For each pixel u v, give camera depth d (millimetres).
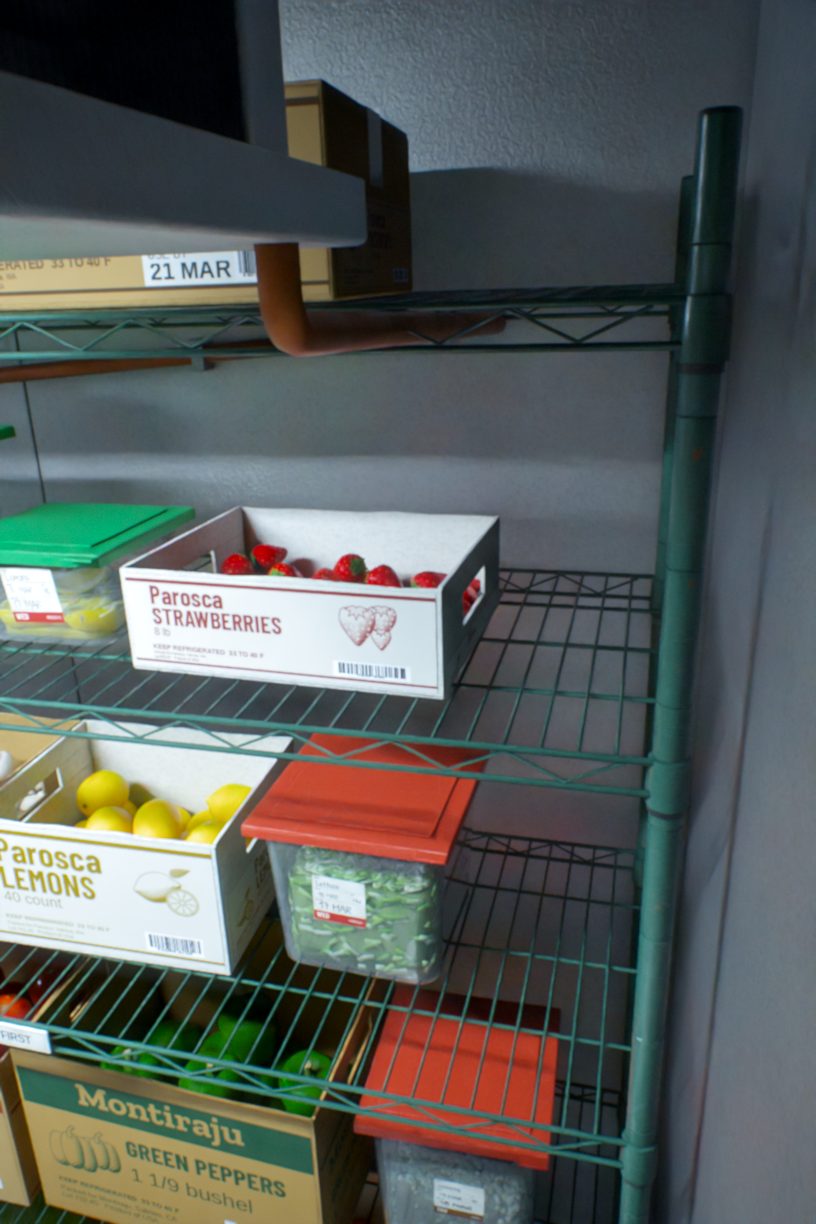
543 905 1318
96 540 880
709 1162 726
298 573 917
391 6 970
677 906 1261
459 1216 1065
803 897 417
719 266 539
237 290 708
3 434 1025
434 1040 1136
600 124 958
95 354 662
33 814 1125
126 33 334
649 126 947
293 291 414
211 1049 1349
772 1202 447
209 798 1132
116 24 327
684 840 1223
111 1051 1321
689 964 1043
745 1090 558
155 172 275
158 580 810
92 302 737
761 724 584
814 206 501
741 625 729
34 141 221
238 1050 1261
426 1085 1074
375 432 1137
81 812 1228
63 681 1403
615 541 1107
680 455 583
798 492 496
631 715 1180
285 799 980
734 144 517
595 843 1260
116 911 1007
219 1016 1283
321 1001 1341
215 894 964
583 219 993
